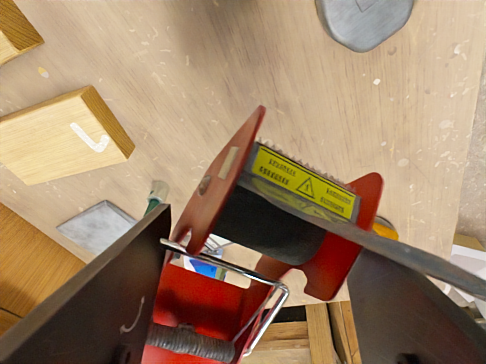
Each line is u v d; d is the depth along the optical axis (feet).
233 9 0.740
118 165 1.155
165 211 0.335
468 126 0.922
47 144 0.979
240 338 0.382
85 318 0.178
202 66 0.850
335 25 0.669
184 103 0.939
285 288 0.356
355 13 0.649
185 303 0.394
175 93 0.917
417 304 0.178
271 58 0.819
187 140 1.043
